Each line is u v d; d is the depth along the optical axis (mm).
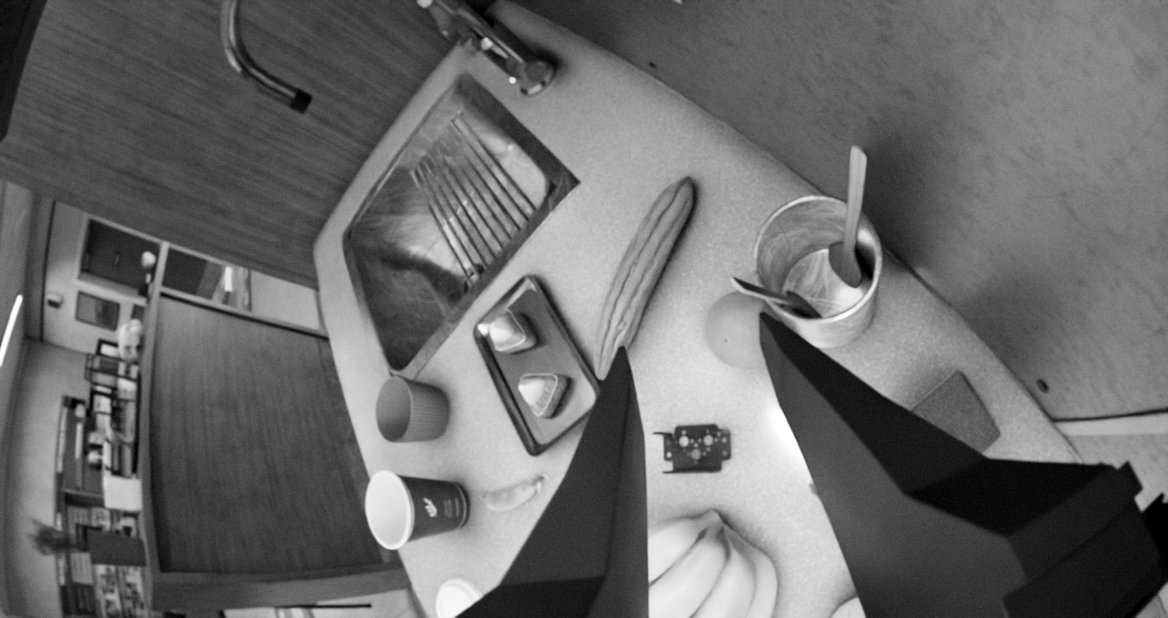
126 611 2301
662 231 386
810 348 87
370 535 1536
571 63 557
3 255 1733
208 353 1496
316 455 1626
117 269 3726
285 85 400
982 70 100
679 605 252
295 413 1691
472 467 477
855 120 207
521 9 666
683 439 365
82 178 441
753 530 315
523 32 640
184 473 1078
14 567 1280
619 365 100
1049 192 107
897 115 168
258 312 3502
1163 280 66
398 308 728
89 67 350
